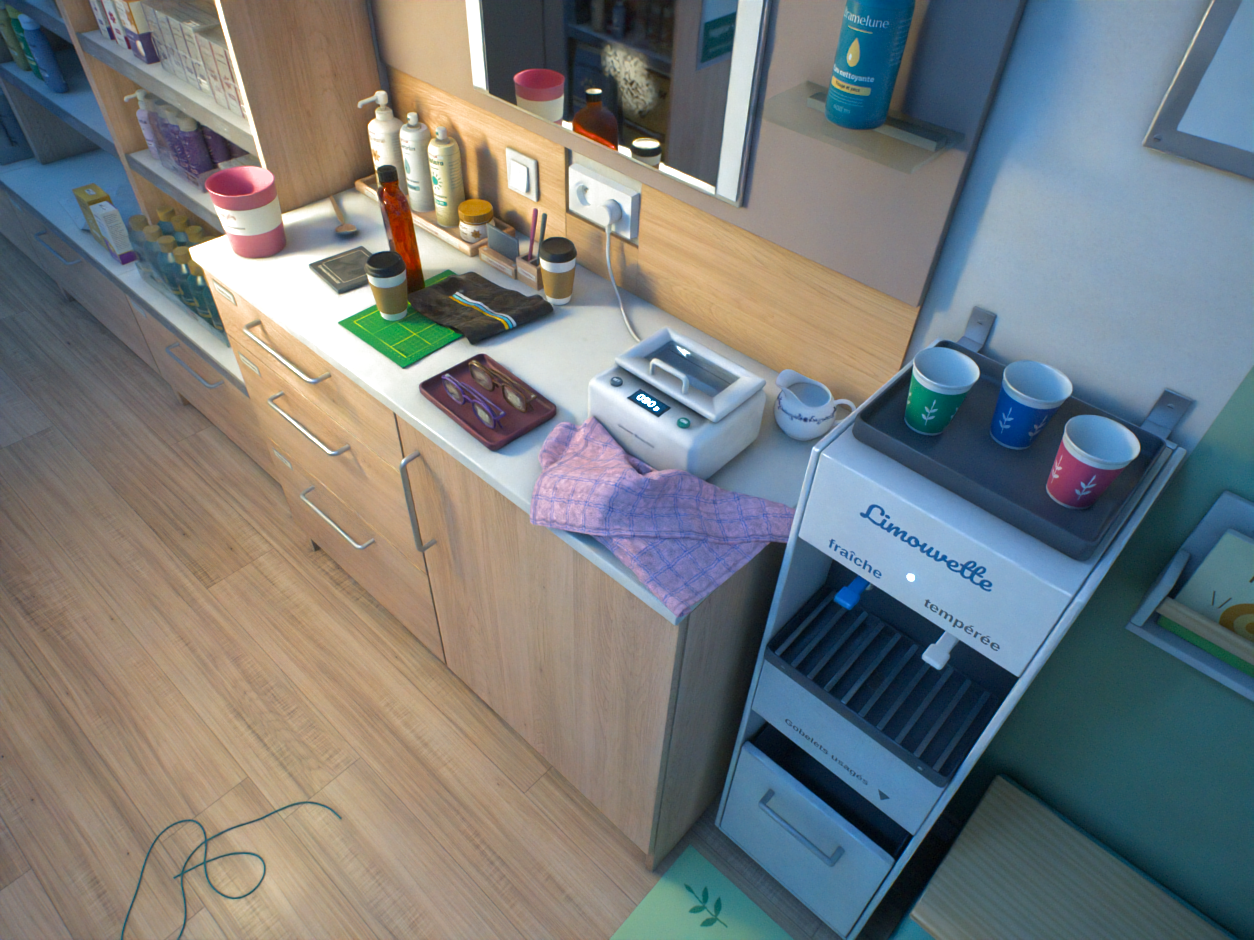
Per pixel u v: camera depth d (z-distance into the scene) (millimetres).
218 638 2042
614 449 1199
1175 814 1325
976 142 1002
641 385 1199
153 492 2366
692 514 1130
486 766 1840
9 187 2608
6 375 2692
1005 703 982
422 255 1617
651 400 1175
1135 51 862
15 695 1920
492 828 1747
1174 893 1411
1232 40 797
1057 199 982
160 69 1834
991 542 889
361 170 1792
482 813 1768
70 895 1633
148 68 1835
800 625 1266
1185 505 1063
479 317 1446
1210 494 1035
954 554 919
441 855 1706
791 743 1808
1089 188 954
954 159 1014
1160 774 1304
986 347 1137
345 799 1778
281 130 1621
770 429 1303
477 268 1593
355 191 1783
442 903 1643
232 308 1638
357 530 1823
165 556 2210
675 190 1338
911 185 1067
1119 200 939
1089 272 999
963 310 1132
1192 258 920
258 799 1772
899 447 953
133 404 2620
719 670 1323
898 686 1227
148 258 2167
